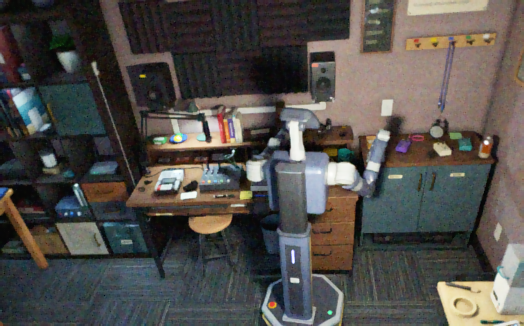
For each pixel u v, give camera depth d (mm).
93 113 2615
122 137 2826
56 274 3330
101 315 2949
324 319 2432
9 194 2960
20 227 3108
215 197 2652
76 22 2301
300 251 2076
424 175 2727
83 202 3111
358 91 2836
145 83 2664
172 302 2989
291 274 2195
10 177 3058
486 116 2886
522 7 2373
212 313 2878
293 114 1843
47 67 2630
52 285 3234
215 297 2992
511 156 2545
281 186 1870
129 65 2830
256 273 3148
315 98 2651
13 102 2628
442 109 2817
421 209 2901
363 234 3309
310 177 1927
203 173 2815
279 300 2575
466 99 2820
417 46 2545
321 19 2549
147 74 2626
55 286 3222
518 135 2452
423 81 2764
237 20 2582
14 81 2537
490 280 2701
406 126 2973
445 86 2774
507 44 2565
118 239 3299
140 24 2636
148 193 2766
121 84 2826
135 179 3018
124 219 3159
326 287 2627
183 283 3130
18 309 3064
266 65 2727
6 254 3519
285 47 2658
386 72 2743
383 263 3119
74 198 3278
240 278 3121
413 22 2542
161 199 2695
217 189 2720
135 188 2830
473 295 1789
